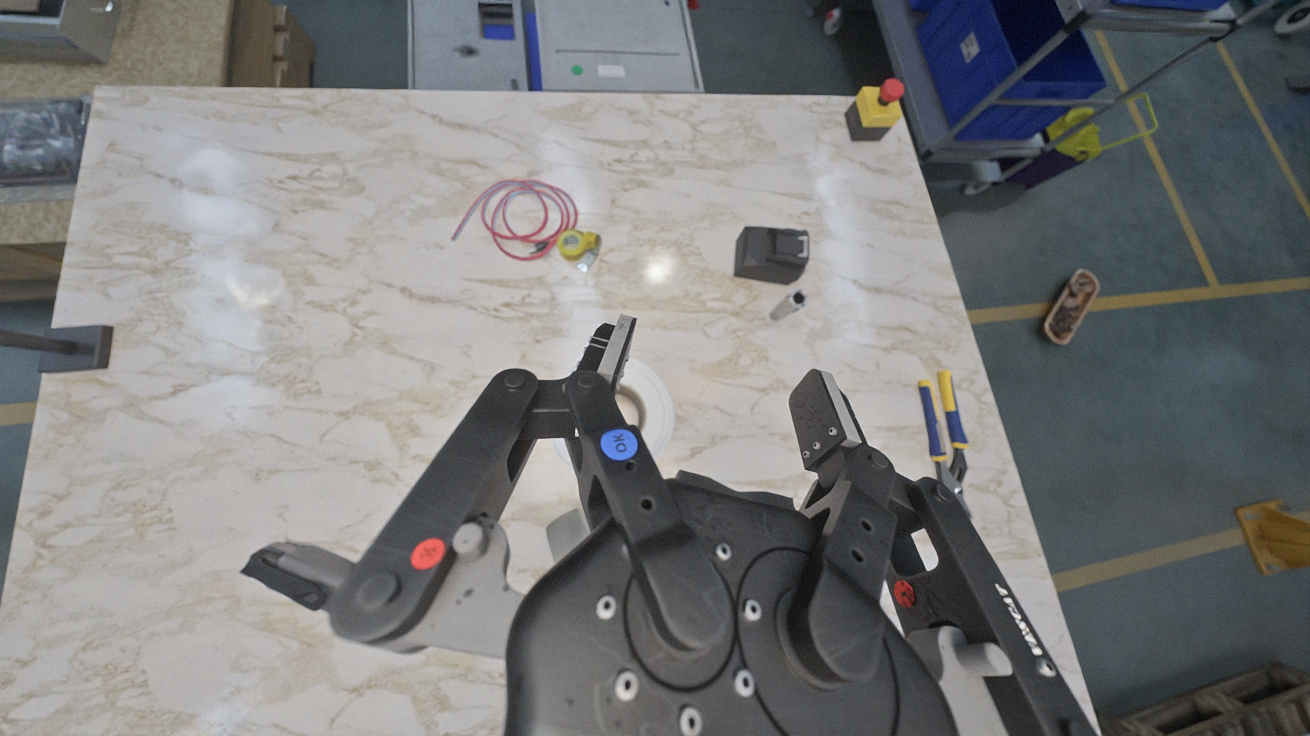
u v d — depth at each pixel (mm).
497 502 75
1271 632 1431
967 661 66
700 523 69
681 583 53
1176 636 1370
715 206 569
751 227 515
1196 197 1907
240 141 486
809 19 1778
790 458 501
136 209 450
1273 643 1422
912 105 1349
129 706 355
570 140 557
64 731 345
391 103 528
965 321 591
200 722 360
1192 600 1411
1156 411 1578
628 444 72
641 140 575
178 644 370
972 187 1632
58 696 350
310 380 437
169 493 395
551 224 524
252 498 405
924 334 574
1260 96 2180
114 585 372
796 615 57
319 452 423
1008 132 1329
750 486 486
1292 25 2292
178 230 452
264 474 411
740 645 55
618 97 586
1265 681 1361
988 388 570
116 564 376
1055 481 1435
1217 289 1786
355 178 497
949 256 1595
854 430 104
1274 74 2250
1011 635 67
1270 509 1509
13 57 925
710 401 502
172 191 460
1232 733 1175
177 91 488
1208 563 1456
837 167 620
